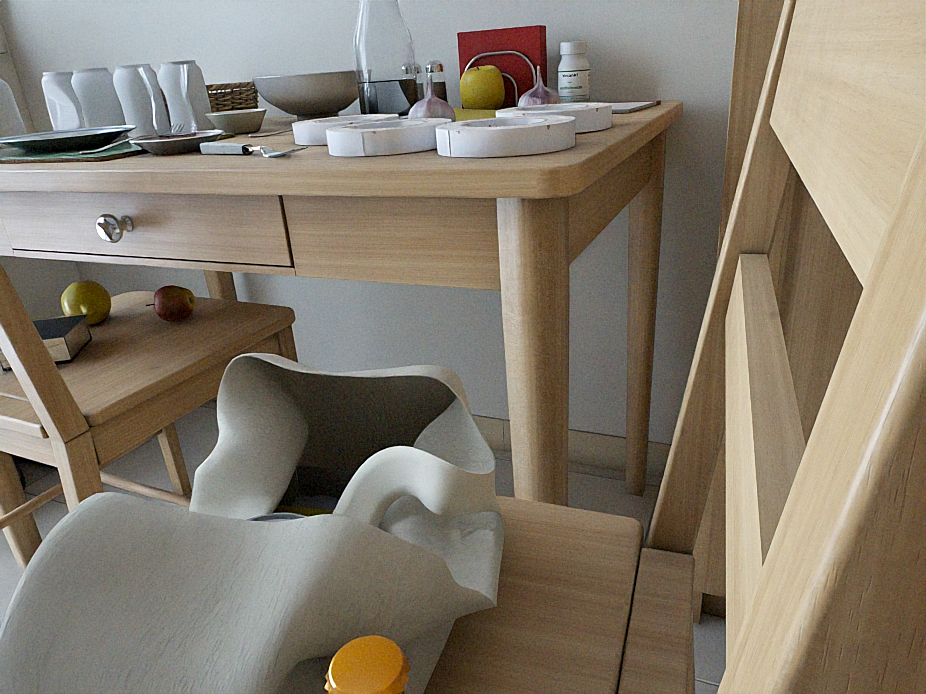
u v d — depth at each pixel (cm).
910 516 8.5
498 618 48.0
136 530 35.6
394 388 52.3
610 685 42.3
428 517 45.0
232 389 48.5
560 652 44.9
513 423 66.1
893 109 12.8
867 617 9.2
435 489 40.3
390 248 65.6
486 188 54.8
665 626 46.3
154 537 35.6
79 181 73.4
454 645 46.0
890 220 9.5
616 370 135.8
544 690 42.3
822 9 25.5
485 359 147.4
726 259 43.4
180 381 94.0
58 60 163.0
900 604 9.0
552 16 114.8
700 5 105.5
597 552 53.7
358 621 32.7
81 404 85.4
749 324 31.9
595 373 137.9
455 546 44.5
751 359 28.4
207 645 31.3
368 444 57.8
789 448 22.0
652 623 46.6
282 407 49.5
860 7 18.0
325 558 32.8
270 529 36.3
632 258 116.0
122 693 30.0
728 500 26.1
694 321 125.5
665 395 133.6
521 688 42.5
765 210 41.5
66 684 30.6
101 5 151.6
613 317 131.6
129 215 77.9
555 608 48.5
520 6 116.2
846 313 76.5
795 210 75.0
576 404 142.6
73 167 75.7
